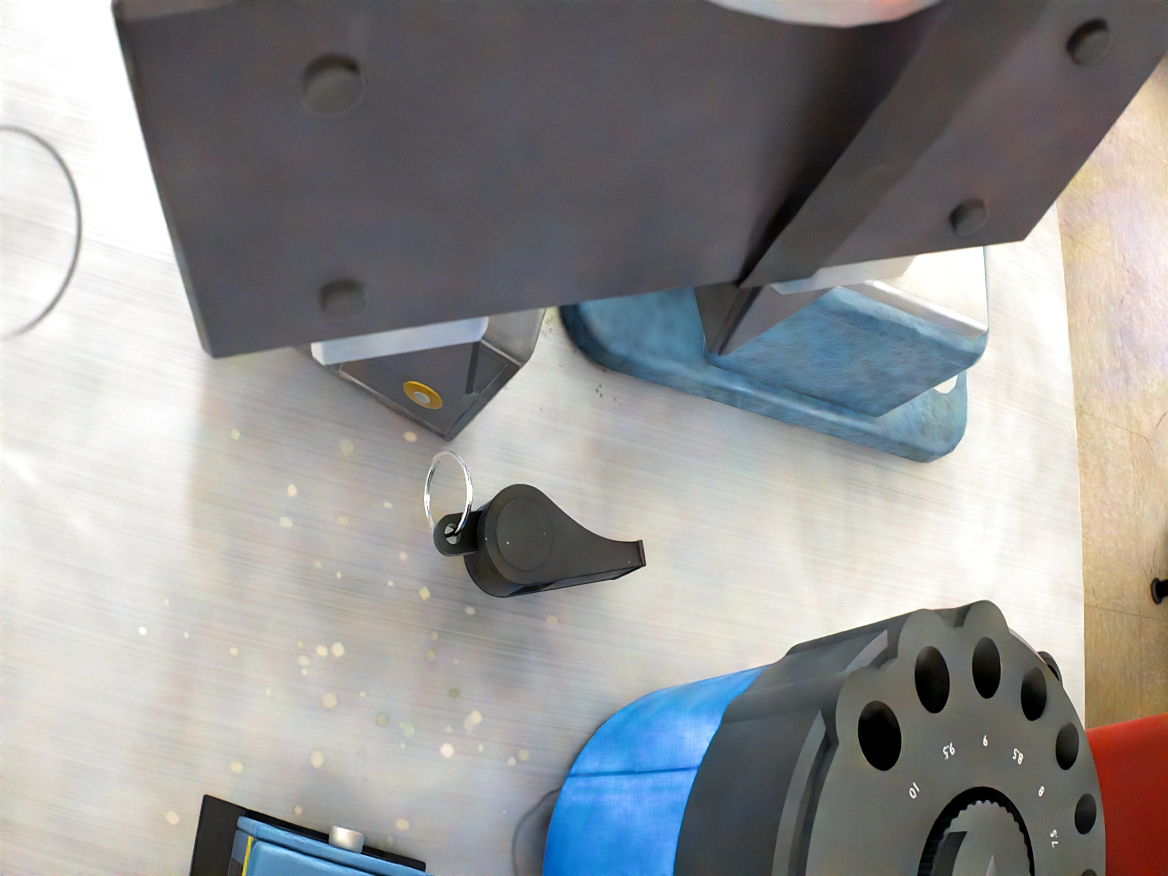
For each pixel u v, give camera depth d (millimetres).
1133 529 1785
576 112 109
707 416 346
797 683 203
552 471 317
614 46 101
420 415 296
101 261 276
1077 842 201
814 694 192
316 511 285
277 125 99
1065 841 200
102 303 273
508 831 283
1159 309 2001
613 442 329
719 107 114
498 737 289
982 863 181
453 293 133
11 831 227
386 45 94
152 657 256
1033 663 207
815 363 325
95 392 266
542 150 113
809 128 121
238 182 104
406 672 283
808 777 181
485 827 281
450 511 301
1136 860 418
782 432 357
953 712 195
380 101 100
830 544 354
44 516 252
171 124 94
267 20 87
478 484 307
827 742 185
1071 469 418
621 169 119
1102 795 451
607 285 141
